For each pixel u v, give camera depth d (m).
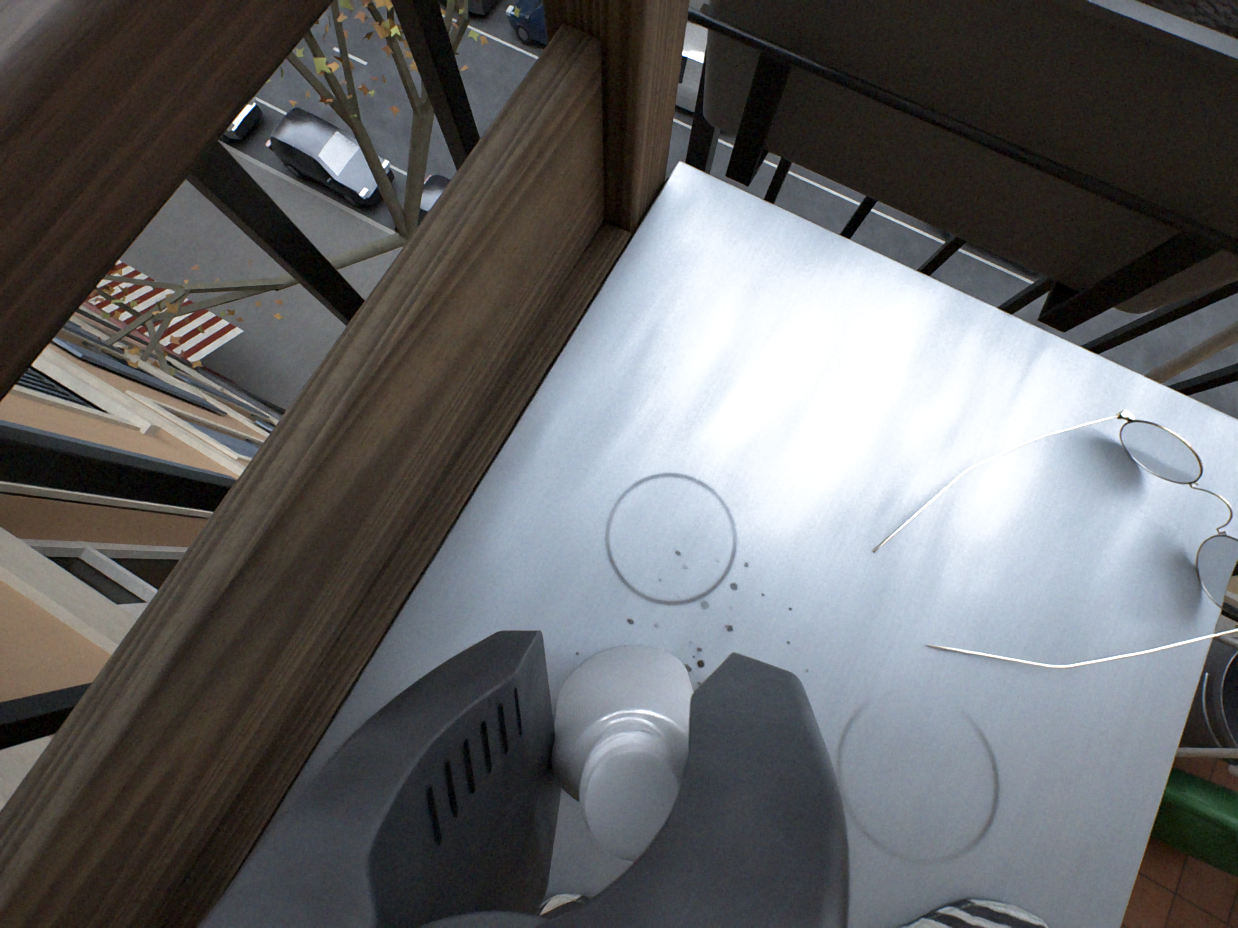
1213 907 0.943
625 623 0.244
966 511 0.253
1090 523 0.250
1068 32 0.224
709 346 0.272
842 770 0.230
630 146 0.232
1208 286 0.294
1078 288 0.339
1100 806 0.226
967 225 0.339
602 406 0.266
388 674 0.241
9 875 0.137
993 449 0.259
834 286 0.278
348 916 0.063
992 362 0.268
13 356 0.128
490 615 0.246
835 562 0.248
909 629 0.242
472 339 0.217
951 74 0.262
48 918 0.155
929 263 0.609
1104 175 0.269
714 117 0.364
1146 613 0.242
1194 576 0.245
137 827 0.173
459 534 0.254
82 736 0.144
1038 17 0.225
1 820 0.140
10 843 0.139
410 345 0.177
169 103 0.131
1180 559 0.246
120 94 0.122
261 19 0.140
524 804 0.120
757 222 0.287
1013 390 0.265
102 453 0.183
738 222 0.287
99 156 0.124
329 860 0.070
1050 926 0.217
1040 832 0.224
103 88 0.119
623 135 0.228
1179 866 0.957
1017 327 0.272
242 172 0.171
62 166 0.119
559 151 0.204
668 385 0.268
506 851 0.115
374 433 0.185
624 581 0.248
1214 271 0.285
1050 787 0.227
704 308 0.277
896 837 0.224
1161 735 0.231
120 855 0.173
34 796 0.141
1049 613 0.242
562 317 0.277
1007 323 0.272
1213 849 0.830
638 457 0.261
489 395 0.264
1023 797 0.227
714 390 0.267
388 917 0.075
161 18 0.122
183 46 0.128
